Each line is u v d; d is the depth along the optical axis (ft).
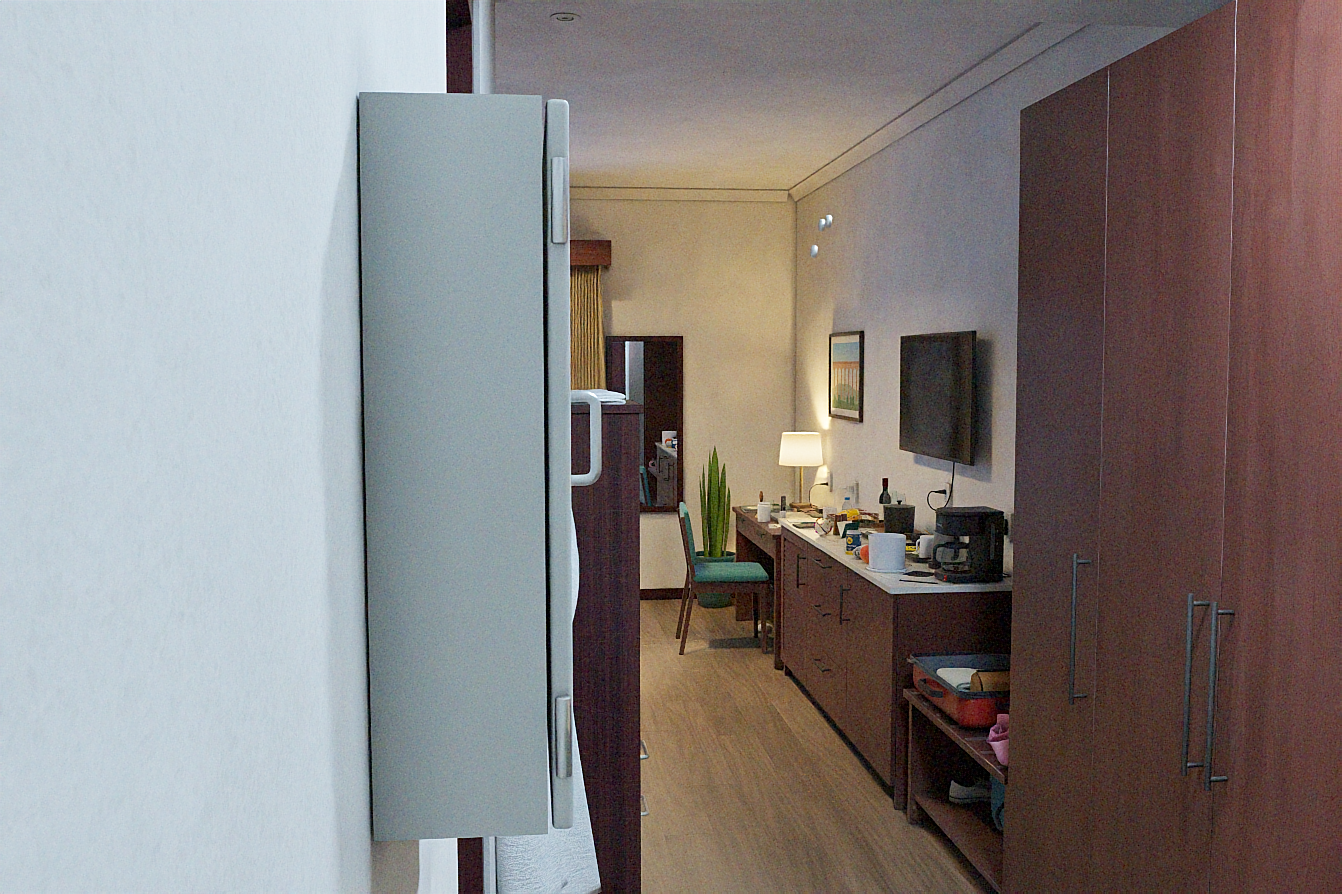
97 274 0.722
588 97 17.932
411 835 1.920
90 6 0.710
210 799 0.964
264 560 1.175
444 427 1.880
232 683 1.042
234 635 1.051
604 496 9.058
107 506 0.736
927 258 18.659
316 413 1.473
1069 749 9.548
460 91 6.519
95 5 0.718
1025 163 10.294
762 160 23.538
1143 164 8.302
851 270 23.070
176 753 0.873
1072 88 9.375
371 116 1.834
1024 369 10.374
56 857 0.647
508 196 1.866
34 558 0.625
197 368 0.942
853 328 22.974
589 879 8.374
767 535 21.791
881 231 21.078
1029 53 14.606
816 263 25.868
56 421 0.657
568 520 1.917
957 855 13.342
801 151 22.534
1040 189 9.999
